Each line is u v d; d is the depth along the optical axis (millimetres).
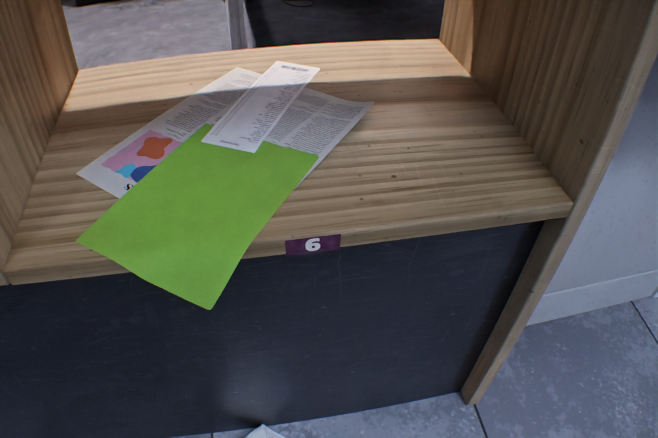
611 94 395
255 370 645
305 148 528
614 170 658
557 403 806
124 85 636
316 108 587
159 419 710
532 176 503
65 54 619
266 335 589
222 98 604
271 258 493
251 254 441
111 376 602
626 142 621
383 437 774
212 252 423
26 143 480
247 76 646
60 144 538
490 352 705
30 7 495
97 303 496
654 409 781
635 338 898
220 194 473
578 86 440
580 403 803
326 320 589
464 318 648
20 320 495
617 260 838
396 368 715
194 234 434
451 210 463
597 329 918
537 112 520
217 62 679
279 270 508
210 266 421
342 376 701
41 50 531
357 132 553
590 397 810
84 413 666
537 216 478
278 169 500
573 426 772
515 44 540
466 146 539
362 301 574
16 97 458
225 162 508
